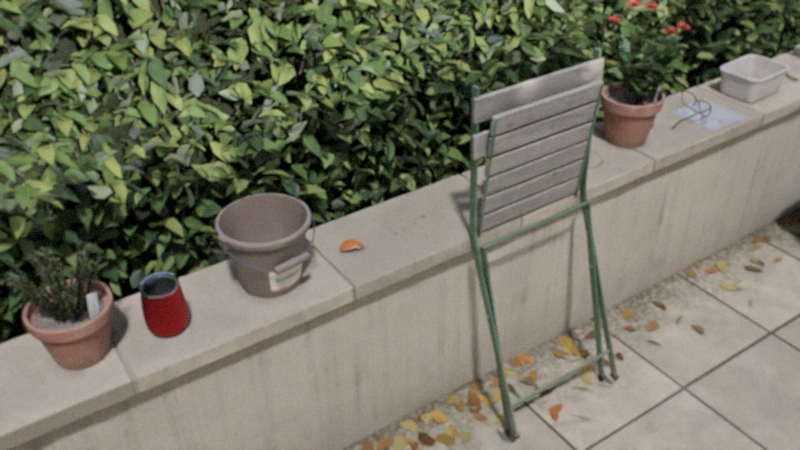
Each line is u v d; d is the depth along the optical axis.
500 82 2.367
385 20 2.078
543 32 2.288
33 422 1.439
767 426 2.116
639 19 2.640
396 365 2.026
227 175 1.949
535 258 2.156
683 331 2.432
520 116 1.749
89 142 1.812
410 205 2.028
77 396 1.488
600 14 2.501
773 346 2.371
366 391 2.005
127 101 1.842
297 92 1.922
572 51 2.357
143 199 1.908
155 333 1.600
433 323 2.032
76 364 1.529
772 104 2.498
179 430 1.697
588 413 2.159
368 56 2.040
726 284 2.611
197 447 1.753
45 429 1.461
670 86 3.111
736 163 2.550
